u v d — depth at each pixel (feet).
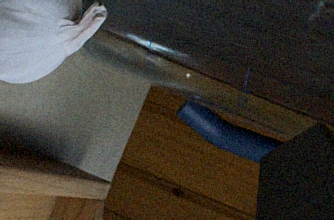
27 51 0.856
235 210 6.893
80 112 1.404
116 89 1.545
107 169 1.680
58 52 0.889
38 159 1.239
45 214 1.341
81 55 1.312
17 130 1.182
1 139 1.141
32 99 1.192
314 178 0.300
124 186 7.151
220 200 6.937
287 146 0.317
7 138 1.159
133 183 7.138
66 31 0.872
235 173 6.952
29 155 1.259
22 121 1.187
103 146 1.598
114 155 1.691
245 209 6.874
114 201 7.146
